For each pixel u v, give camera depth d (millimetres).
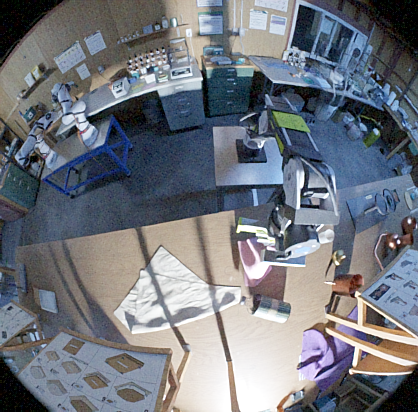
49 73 712
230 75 1334
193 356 421
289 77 1187
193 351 429
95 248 566
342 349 353
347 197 593
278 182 702
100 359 207
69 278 517
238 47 1297
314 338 405
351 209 567
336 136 1831
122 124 2041
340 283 429
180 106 1435
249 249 495
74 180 1763
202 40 1170
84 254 557
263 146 753
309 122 1850
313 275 499
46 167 1116
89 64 981
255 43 1229
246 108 1823
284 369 371
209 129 1868
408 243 382
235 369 393
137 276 529
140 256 553
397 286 196
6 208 1143
